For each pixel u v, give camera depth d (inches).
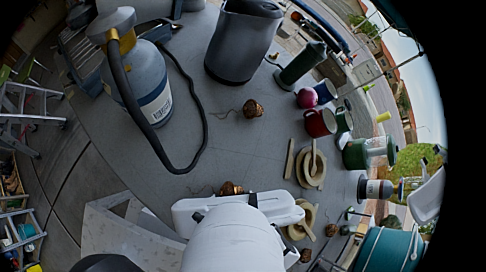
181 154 11.49
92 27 2.10
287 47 58.29
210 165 11.82
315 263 12.64
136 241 13.51
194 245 3.22
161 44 10.95
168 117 10.79
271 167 12.87
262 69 14.52
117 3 4.37
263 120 13.39
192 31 13.65
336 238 13.91
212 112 12.49
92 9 6.34
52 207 26.83
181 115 11.92
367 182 14.91
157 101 7.43
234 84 12.80
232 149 12.36
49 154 29.24
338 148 15.52
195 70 12.81
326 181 14.31
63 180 30.18
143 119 3.77
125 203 34.81
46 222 24.21
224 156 12.14
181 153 11.50
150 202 10.46
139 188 10.44
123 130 10.77
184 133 11.77
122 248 12.88
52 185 28.21
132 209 29.87
